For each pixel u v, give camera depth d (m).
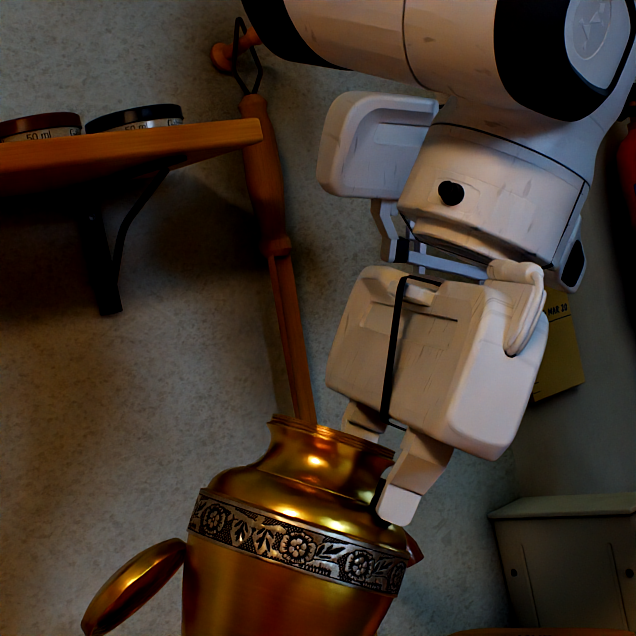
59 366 1.040
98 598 0.653
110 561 1.050
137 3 1.144
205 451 1.134
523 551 1.373
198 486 1.123
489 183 0.648
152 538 1.082
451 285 0.645
